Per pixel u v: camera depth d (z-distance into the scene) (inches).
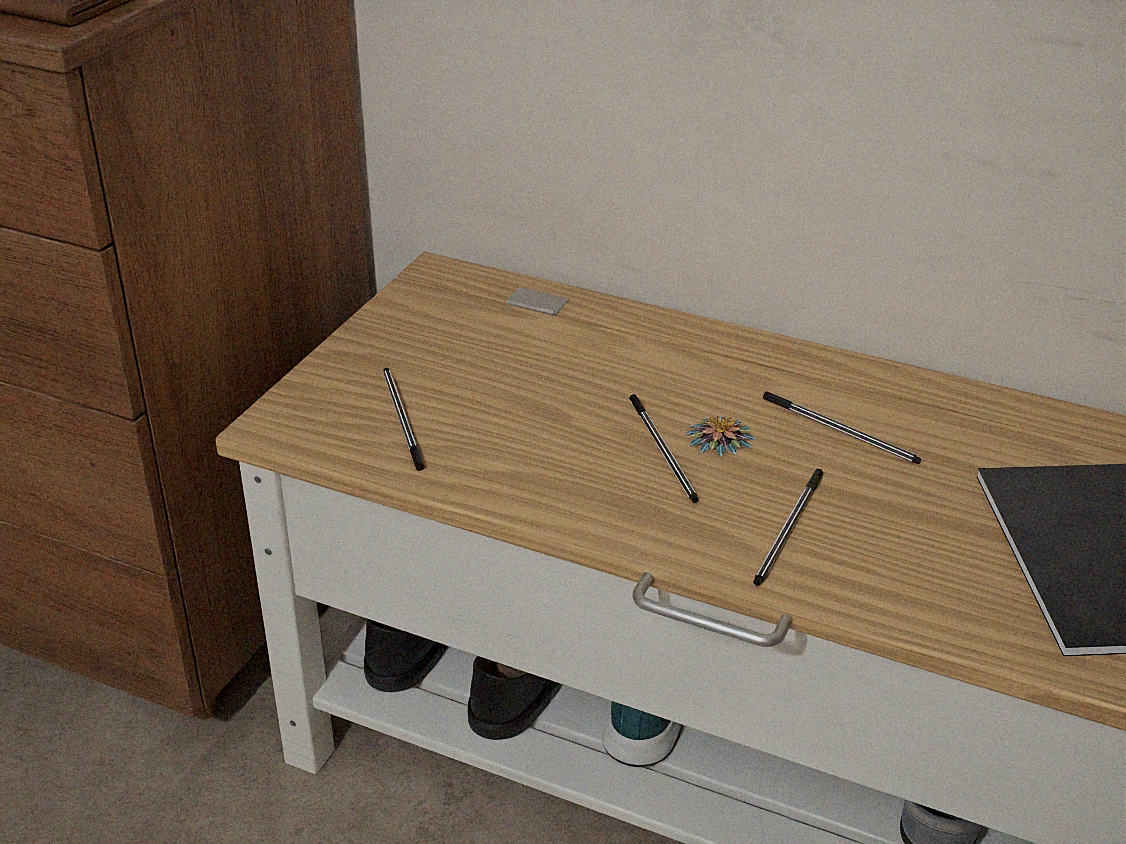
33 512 59.13
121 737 65.10
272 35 55.15
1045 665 43.46
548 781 57.53
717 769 58.09
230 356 57.91
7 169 48.93
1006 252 53.77
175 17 49.01
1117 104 49.25
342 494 53.13
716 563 47.20
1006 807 47.44
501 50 58.31
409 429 52.75
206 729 65.53
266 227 58.00
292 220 59.63
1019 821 47.53
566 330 59.04
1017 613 45.33
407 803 62.13
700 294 60.47
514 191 61.69
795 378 56.23
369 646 60.55
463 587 53.03
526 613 52.32
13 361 54.38
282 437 52.81
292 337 61.90
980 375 56.94
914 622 44.97
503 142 60.61
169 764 63.83
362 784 62.97
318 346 57.95
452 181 62.79
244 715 66.24
